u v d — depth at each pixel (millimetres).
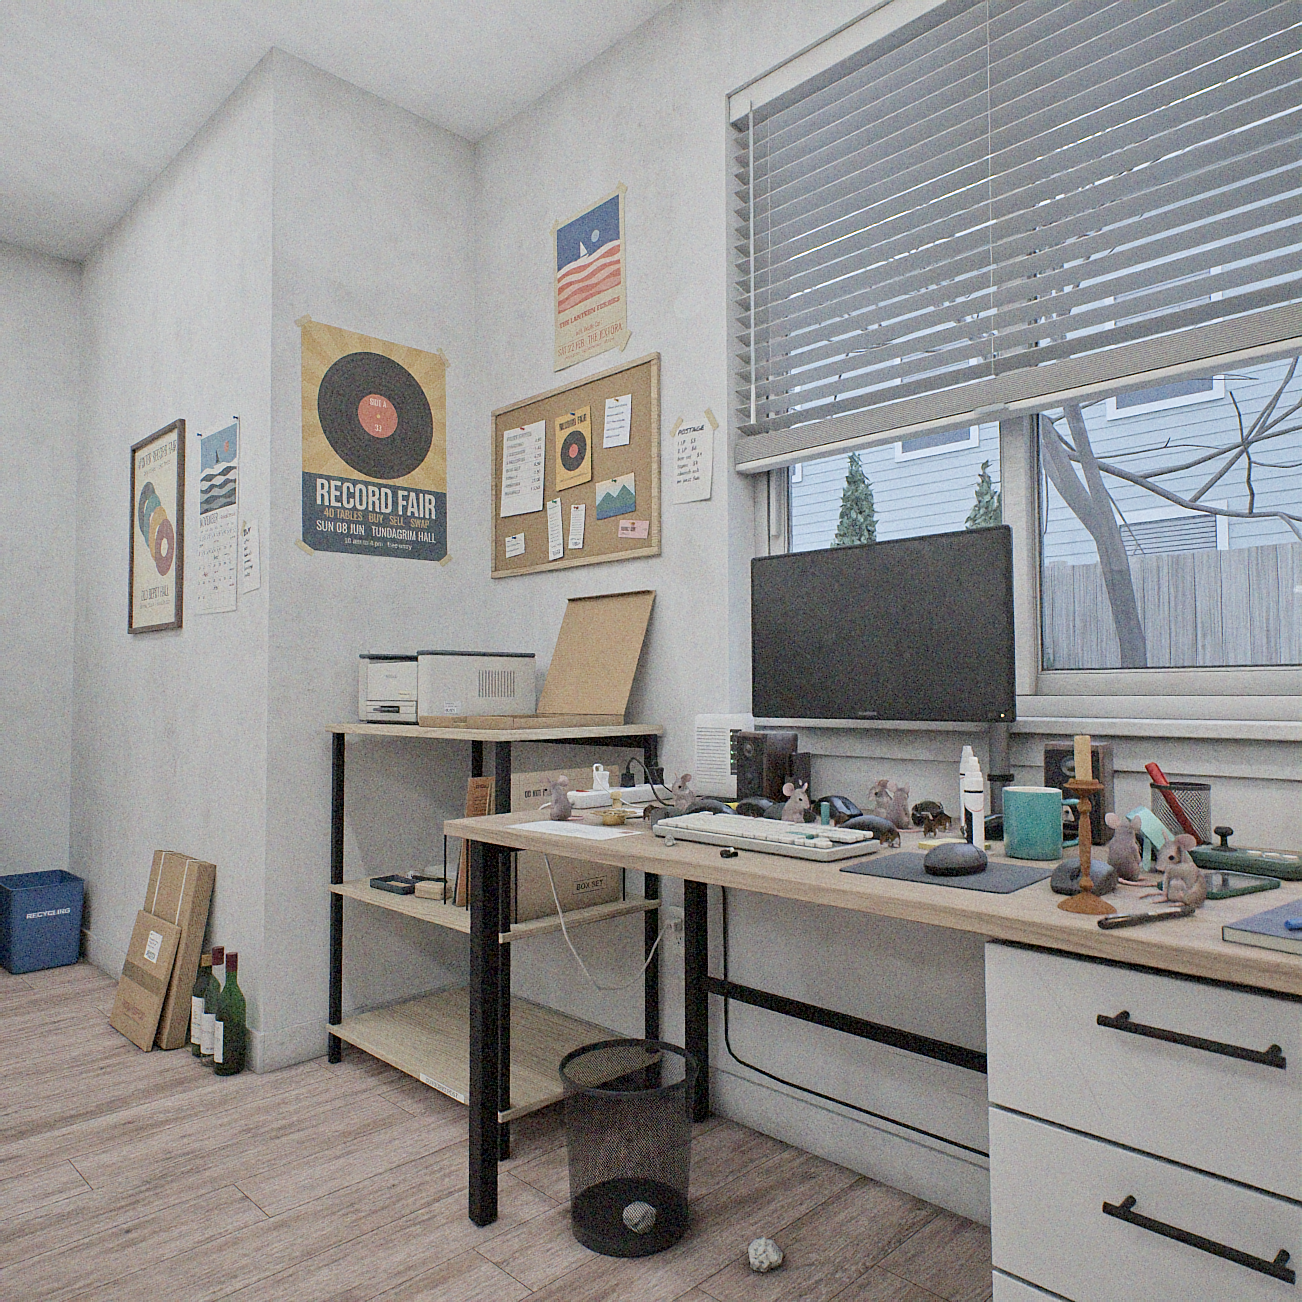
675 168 2420
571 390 2673
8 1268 1653
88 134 3019
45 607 3785
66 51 2634
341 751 2581
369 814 2727
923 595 1648
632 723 2478
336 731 2539
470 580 2995
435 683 2388
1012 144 1862
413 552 2853
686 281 2382
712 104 2336
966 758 1658
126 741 3346
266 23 2522
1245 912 1037
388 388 2811
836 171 2126
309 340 2646
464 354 3008
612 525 2537
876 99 2077
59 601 3819
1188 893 1057
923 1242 1708
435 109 2888
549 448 2736
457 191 3010
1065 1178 1000
